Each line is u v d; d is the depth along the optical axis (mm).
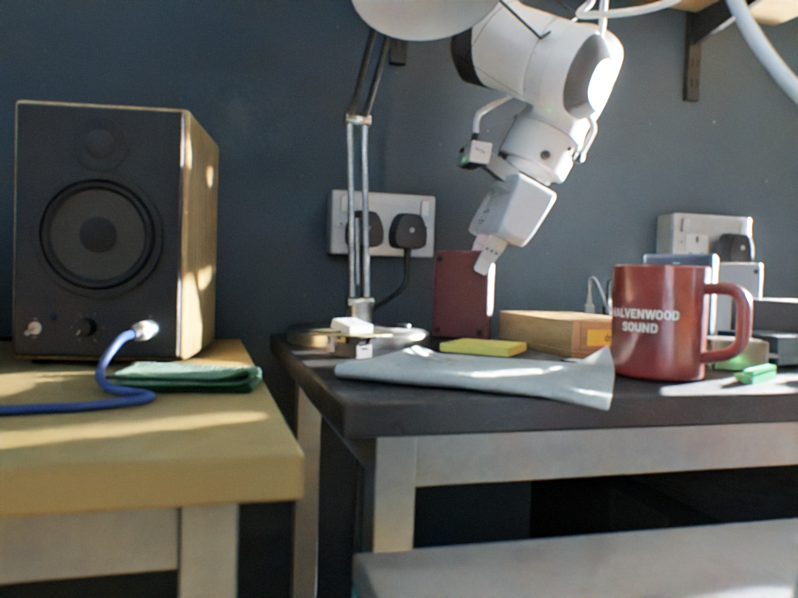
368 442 480
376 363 540
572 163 854
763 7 1050
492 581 342
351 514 965
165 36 870
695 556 382
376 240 882
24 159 587
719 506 644
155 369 529
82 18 842
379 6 631
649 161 1081
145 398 443
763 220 1149
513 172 834
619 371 574
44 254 590
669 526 669
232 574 358
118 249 598
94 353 599
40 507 303
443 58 977
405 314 976
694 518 635
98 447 335
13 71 823
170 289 605
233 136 899
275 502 934
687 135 1099
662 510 679
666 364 549
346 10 935
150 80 867
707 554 386
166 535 354
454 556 372
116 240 598
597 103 764
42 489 303
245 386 493
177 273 605
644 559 376
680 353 548
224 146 896
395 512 467
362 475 967
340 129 939
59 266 590
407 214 894
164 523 354
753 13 1074
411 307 978
